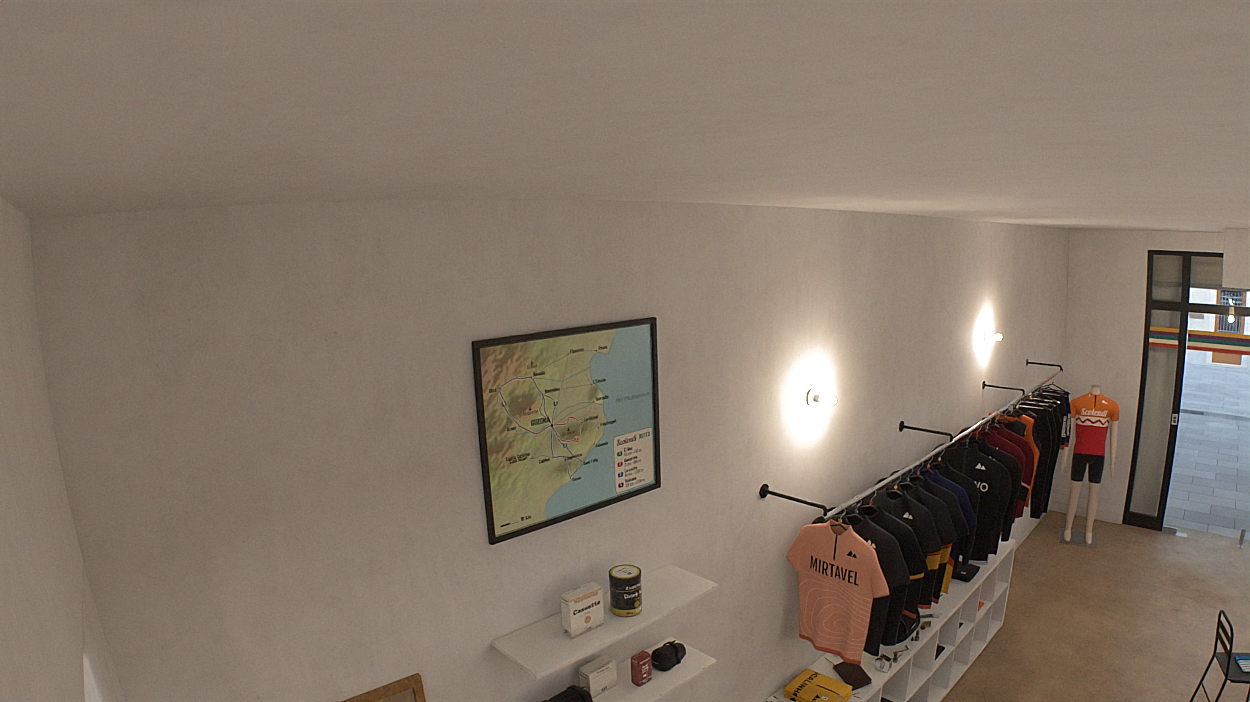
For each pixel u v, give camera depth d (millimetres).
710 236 2615
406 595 1888
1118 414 5914
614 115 784
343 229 1678
